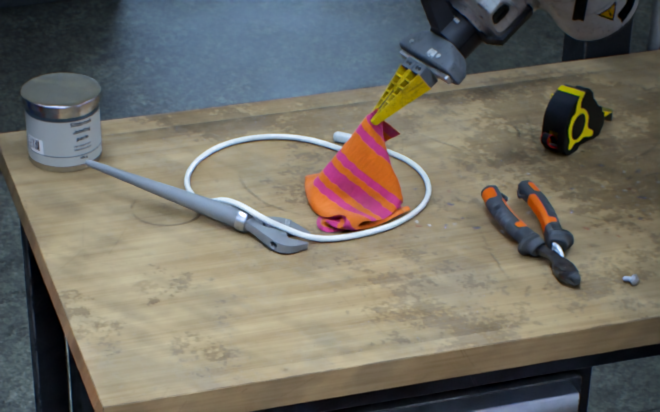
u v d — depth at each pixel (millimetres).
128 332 1940
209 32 4753
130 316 1965
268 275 2035
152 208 2154
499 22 2053
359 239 2100
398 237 2105
